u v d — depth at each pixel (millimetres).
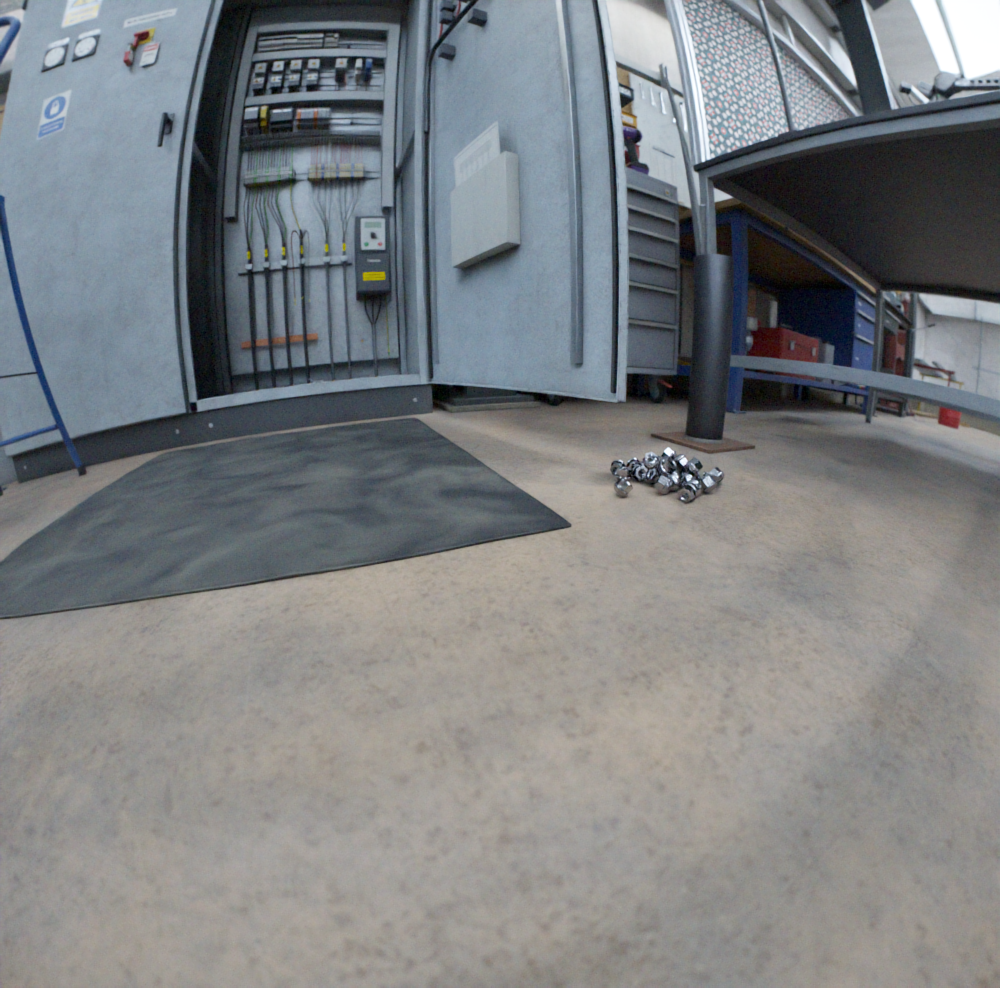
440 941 86
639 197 1235
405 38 1012
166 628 239
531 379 792
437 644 244
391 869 112
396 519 430
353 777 152
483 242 766
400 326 1543
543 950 83
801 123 880
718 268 661
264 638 241
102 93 429
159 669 198
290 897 94
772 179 755
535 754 166
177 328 891
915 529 363
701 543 366
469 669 223
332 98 1004
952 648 168
